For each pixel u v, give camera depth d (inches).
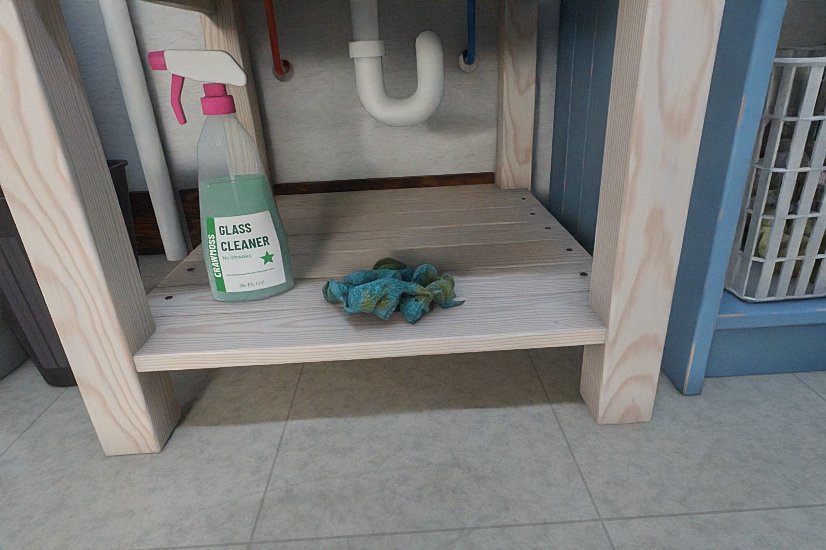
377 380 24.99
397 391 24.10
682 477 18.58
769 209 26.47
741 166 18.59
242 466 20.12
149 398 20.34
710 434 20.53
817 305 21.99
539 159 41.54
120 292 18.73
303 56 37.74
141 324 20.05
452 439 20.96
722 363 23.58
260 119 38.69
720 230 19.59
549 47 38.13
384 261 24.03
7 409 24.25
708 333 21.48
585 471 19.06
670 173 16.97
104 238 17.93
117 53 35.21
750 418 21.27
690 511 17.23
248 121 36.65
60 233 17.01
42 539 17.43
